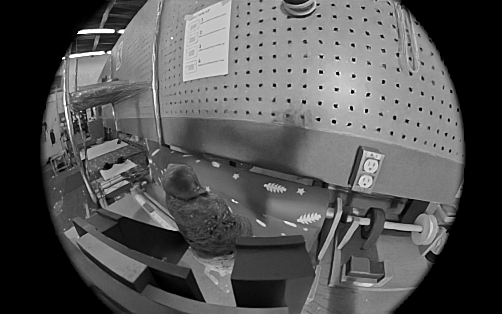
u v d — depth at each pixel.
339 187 0.466
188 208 0.091
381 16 0.145
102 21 1.517
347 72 0.249
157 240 0.077
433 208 0.195
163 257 0.077
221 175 0.337
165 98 0.555
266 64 0.327
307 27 0.246
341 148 0.312
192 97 0.476
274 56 0.394
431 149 0.182
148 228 0.071
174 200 0.091
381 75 0.210
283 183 0.294
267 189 0.288
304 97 0.316
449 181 0.151
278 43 0.293
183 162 0.398
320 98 0.300
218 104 0.434
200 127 0.501
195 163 0.384
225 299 0.186
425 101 0.164
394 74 0.192
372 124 0.258
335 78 0.267
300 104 0.327
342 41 0.225
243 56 0.345
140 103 0.696
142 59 0.574
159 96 0.574
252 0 0.264
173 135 0.600
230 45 0.348
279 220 0.270
